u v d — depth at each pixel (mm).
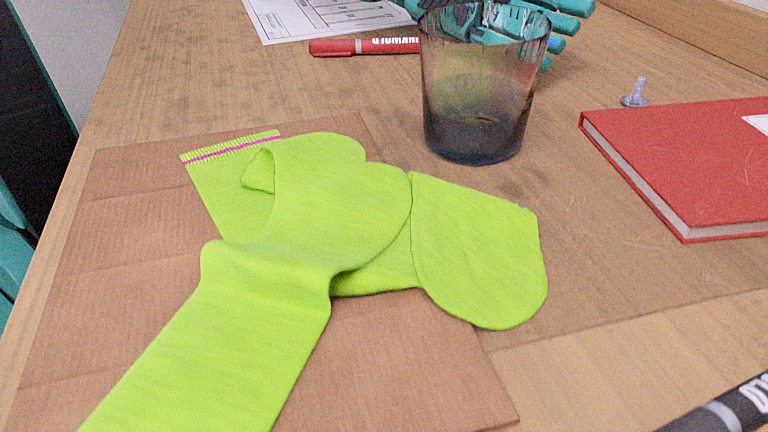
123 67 553
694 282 288
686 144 377
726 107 420
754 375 241
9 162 639
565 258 305
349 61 554
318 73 530
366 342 254
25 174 654
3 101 622
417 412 224
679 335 260
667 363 247
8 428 223
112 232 326
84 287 288
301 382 237
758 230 317
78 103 1239
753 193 328
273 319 264
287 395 231
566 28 453
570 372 244
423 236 309
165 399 229
